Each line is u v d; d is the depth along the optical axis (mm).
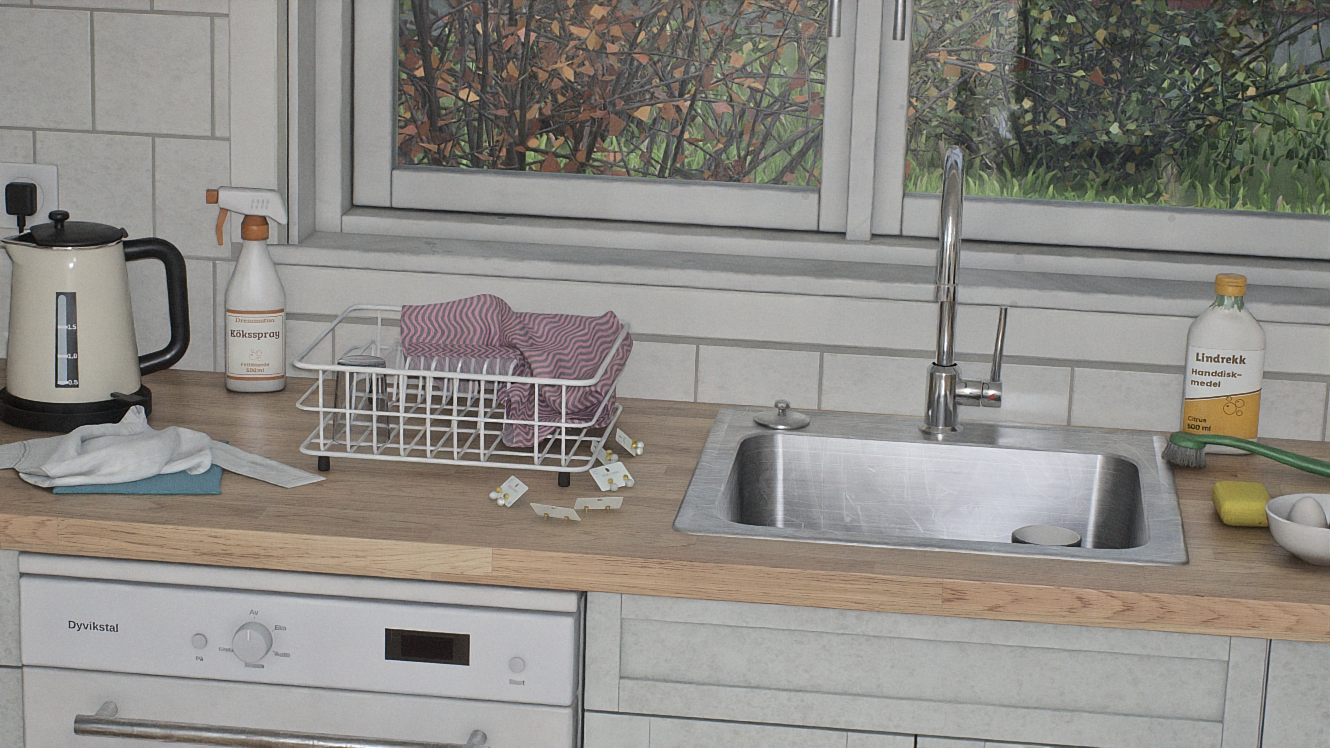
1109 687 2899
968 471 3327
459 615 2924
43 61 3479
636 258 3484
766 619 2919
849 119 3519
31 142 3507
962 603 2846
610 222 3589
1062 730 2908
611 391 3220
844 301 3422
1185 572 2886
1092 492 3314
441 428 3247
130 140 3490
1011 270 3491
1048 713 2906
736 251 3528
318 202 3579
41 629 2986
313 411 3376
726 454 3245
